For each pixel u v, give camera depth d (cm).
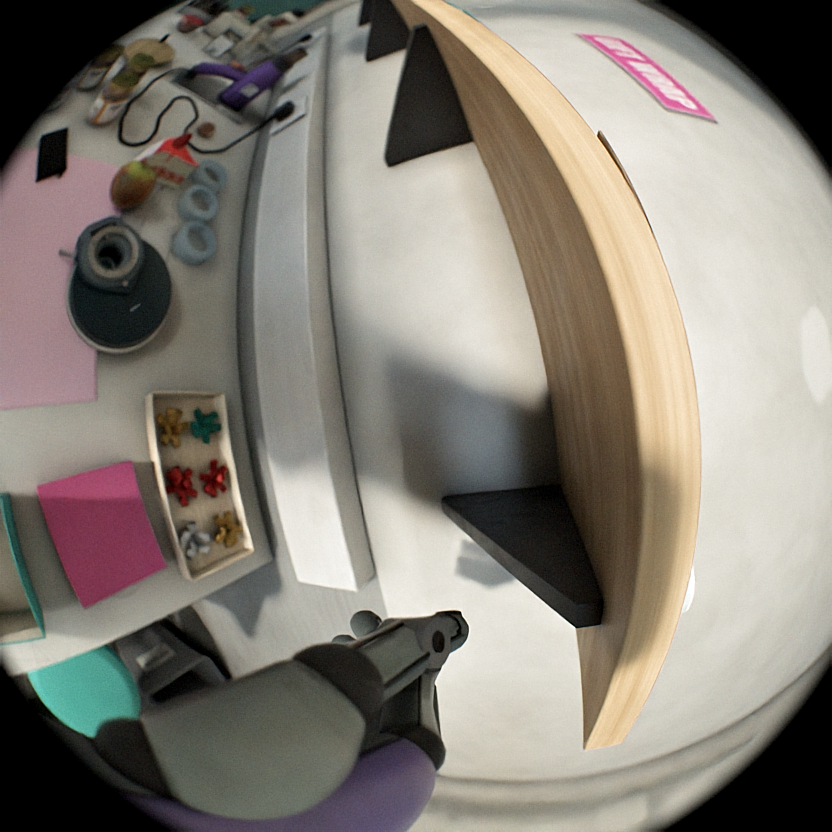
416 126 25.9
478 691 33.2
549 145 6.4
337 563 33.0
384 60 32.7
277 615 46.0
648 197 22.6
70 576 12.0
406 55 14.4
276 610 45.9
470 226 30.9
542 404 29.6
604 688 6.9
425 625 7.0
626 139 21.8
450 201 31.4
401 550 35.9
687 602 10.8
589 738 6.4
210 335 38.5
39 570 8.9
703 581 22.2
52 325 14.1
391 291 34.7
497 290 30.5
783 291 15.4
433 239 32.5
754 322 18.9
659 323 6.0
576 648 28.3
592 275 7.5
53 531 11.8
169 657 48.4
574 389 14.8
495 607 32.1
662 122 18.2
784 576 14.9
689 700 19.1
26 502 9.8
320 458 32.7
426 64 15.7
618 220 6.1
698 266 21.5
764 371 18.8
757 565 18.3
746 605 18.1
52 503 12.5
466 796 28.3
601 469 10.8
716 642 19.6
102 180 14.7
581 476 15.7
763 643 13.9
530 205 12.9
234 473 37.4
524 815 17.3
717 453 22.3
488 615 32.4
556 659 29.2
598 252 6.5
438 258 32.5
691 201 20.1
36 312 11.5
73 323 16.1
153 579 23.4
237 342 43.9
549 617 29.7
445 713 35.3
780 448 17.8
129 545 20.5
